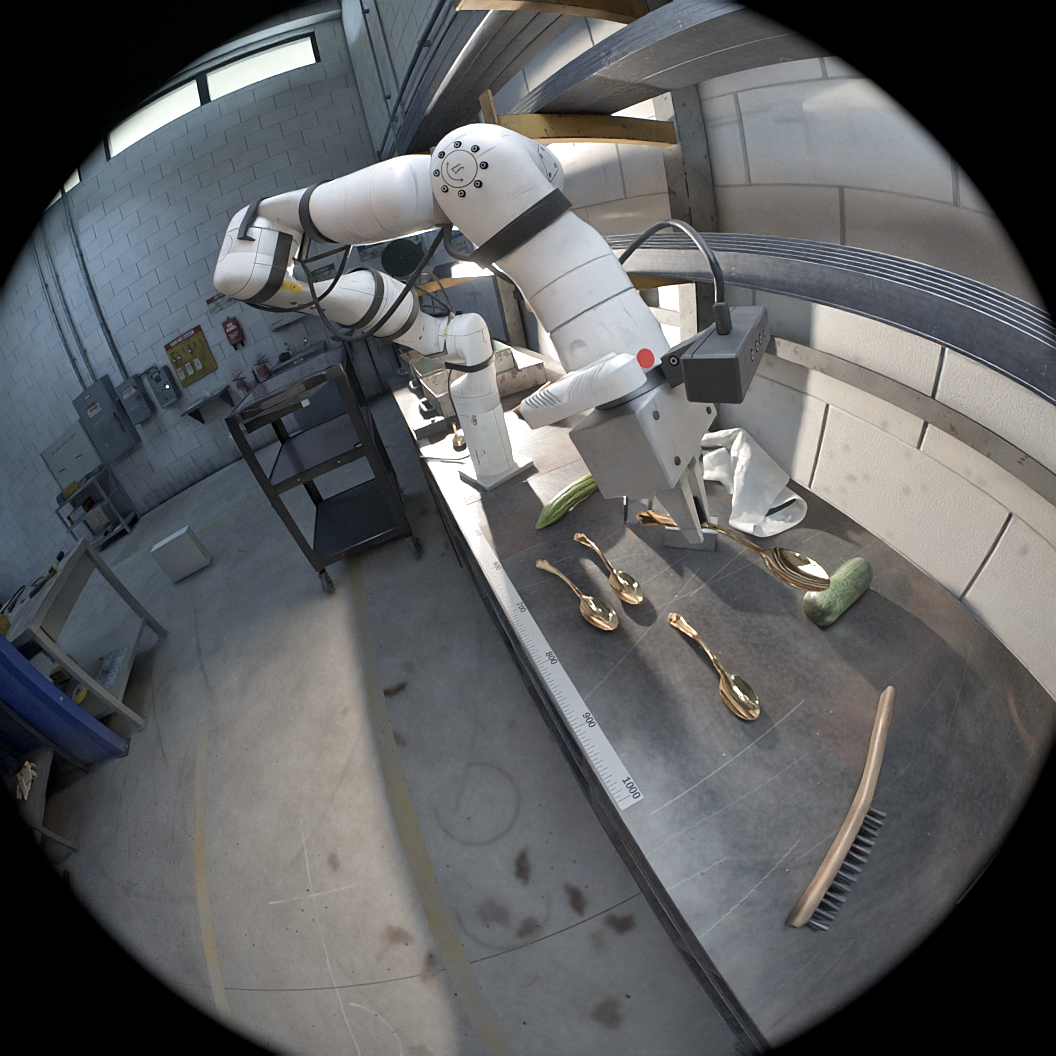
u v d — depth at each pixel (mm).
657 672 455
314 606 1965
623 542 637
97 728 1194
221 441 4033
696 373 177
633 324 223
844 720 337
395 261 2830
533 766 1184
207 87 1563
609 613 532
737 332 185
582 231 202
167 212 2289
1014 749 191
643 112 564
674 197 588
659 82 292
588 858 922
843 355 525
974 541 382
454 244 2128
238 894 846
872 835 218
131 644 1667
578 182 912
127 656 1592
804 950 173
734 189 530
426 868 957
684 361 177
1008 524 311
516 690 1417
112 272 2297
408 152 1117
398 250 2784
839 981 128
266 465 3789
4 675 769
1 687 769
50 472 2861
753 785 323
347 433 1899
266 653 1761
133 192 1903
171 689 1645
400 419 3767
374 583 2014
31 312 1828
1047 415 200
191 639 1935
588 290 215
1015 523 297
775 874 245
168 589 2417
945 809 204
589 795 961
